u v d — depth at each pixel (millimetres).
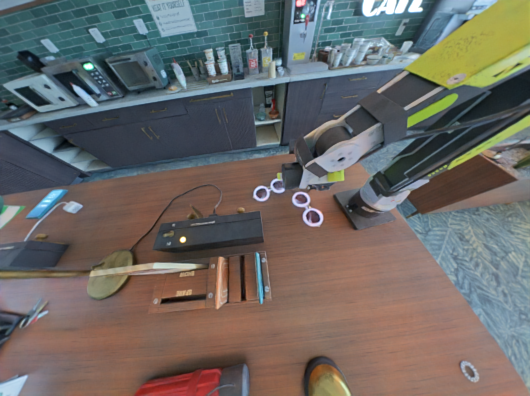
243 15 1194
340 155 180
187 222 346
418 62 135
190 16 1163
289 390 233
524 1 89
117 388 249
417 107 125
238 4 1137
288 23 1114
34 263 360
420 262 323
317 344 262
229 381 218
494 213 1188
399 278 310
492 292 887
